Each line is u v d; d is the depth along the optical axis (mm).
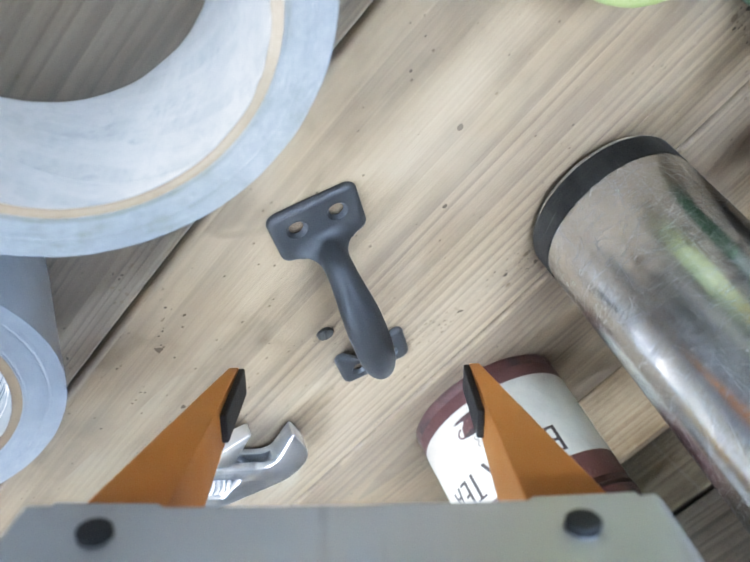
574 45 242
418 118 237
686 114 297
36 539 108
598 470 348
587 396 476
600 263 271
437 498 504
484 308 342
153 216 165
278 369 309
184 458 162
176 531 111
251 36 153
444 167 260
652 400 264
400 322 321
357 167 242
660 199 264
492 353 379
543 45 236
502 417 183
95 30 171
